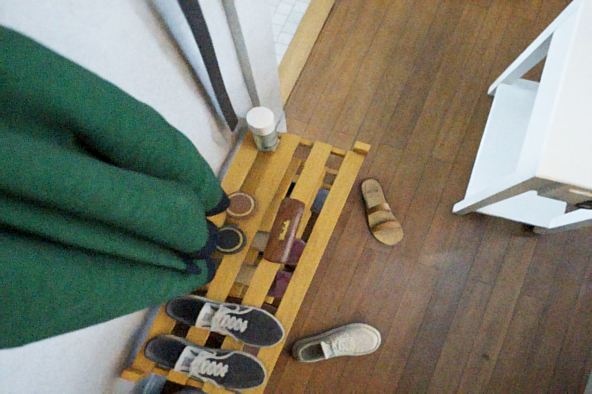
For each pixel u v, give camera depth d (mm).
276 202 1250
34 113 338
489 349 1445
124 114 421
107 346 855
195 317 964
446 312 1469
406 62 1652
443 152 1581
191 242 551
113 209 358
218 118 919
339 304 1475
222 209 768
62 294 382
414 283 1488
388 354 1443
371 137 1593
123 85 539
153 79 602
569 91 972
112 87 414
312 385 1424
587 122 957
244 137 1180
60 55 350
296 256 1189
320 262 1503
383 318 1466
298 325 1462
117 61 508
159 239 485
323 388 1422
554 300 1476
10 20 352
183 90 705
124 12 483
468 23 1684
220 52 784
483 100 1621
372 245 1514
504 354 1442
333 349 1348
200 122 832
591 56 988
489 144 1471
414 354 1443
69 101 349
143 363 965
